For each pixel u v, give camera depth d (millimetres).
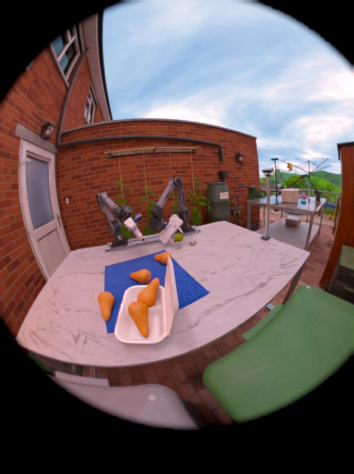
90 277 502
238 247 767
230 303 371
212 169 2454
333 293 422
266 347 145
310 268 1206
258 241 798
